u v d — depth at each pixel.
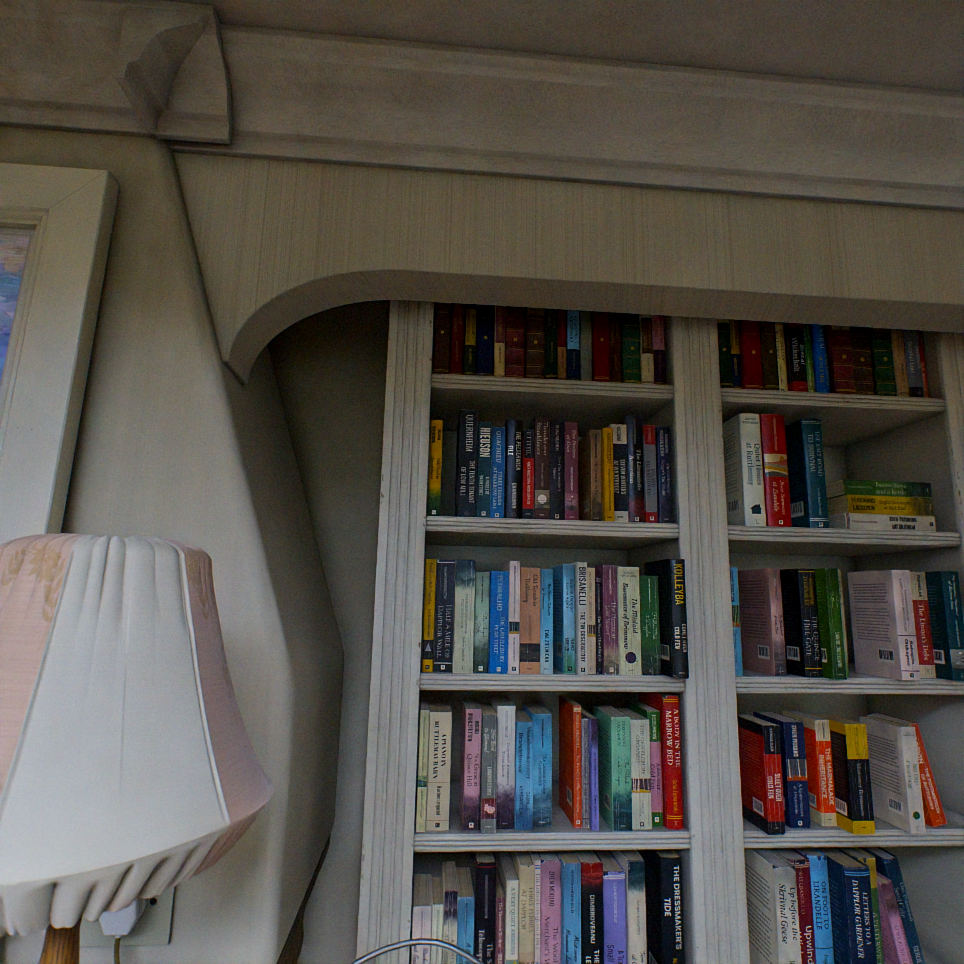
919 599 1.228
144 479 0.902
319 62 0.972
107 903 0.449
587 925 1.070
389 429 1.171
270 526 0.997
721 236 1.090
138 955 0.794
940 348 1.304
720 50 0.973
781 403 1.260
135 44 0.895
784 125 1.064
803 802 1.135
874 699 1.460
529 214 1.066
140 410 0.919
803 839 1.107
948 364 1.298
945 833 1.130
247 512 0.911
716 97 1.024
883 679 1.174
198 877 0.816
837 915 1.102
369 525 1.473
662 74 1.002
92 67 0.960
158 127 0.990
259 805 0.548
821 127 1.068
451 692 1.409
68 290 0.897
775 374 1.277
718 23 0.927
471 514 1.186
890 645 1.191
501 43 0.968
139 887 0.456
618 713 1.165
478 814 1.087
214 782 0.510
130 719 0.486
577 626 1.154
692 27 0.935
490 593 1.153
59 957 0.521
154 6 0.907
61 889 0.423
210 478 0.910
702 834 1.091
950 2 0.888
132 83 0.906
